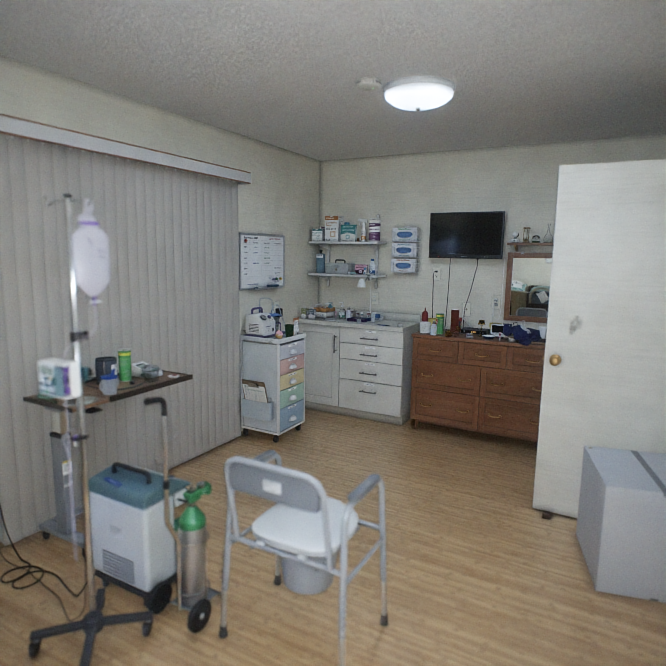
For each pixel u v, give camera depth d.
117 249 3.064
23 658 1.938
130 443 3.275
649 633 2.121
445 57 2.406
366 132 3.913
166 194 3.359
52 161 2.677
